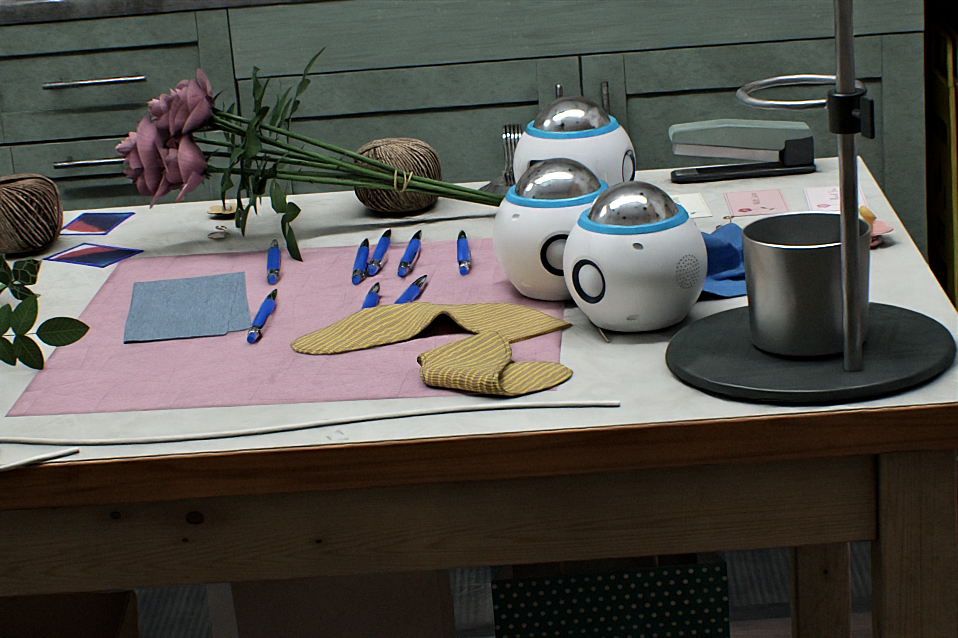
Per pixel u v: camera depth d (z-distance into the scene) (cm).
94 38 365.5
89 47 366.0
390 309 192.6
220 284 207.5
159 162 215.6
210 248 220.5
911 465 170.4
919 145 369.5
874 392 166.6
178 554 174.7
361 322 190.1
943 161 386.8
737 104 368.6
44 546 174.6
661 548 174.1
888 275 195.7
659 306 182.9
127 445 169.6
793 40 365.0
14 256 223.2
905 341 175.2
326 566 174.9
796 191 224.3
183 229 228.1
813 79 174.3
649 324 184.4
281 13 363.9
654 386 173.3
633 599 227.9
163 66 367.6
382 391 176.8
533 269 193.0
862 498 172.6
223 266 213.9
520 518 173.4
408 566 174.8
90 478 167.7
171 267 215.0
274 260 210.8
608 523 173.5
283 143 217.9
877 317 181.3
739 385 168.6
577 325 188.9
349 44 365.4
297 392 178.1
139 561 174.9
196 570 175.1
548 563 242.8
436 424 168.9
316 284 206.0
